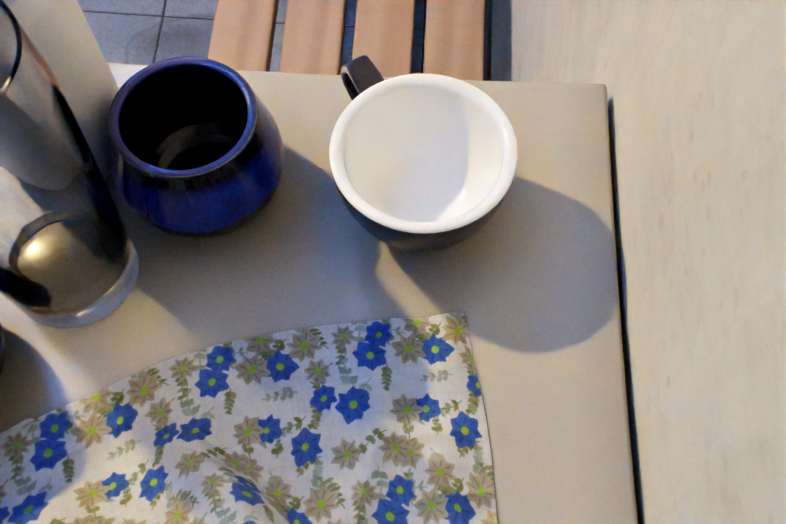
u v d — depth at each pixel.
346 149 0.453
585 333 0.457
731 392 0.315
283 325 0.460
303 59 1.107
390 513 0.416
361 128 0.464
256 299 0.467
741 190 0.314
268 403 0.440
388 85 0.458
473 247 0.480
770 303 0.285
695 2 0.382
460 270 0.473
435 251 0.479
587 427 0.435
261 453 0.429
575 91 0.525
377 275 0.473
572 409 0.439
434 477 0.417
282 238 0.483
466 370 0.445
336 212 0.490
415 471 0.423
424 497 0.415
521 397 0.442
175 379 0.447
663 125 0.417
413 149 0.492
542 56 0.861
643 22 0.468
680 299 0.377
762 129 0.299
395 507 0.417
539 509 0.418
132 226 0.487
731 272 0.319
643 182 0.447
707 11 0.365
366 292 0.468
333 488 0.421
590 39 0.615
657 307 0.411
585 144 0.509
